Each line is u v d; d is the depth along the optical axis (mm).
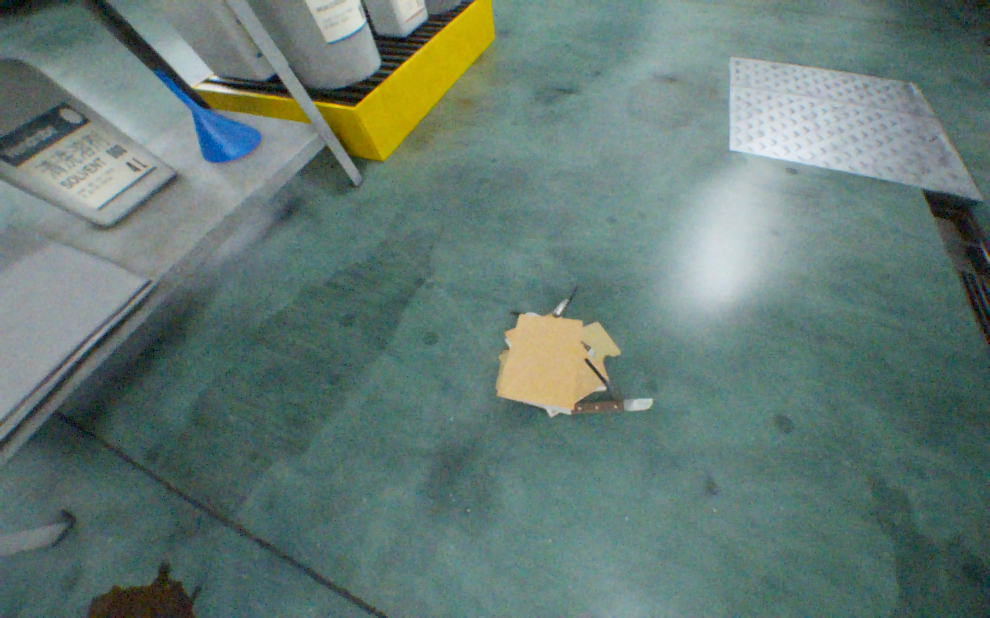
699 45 1064
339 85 743
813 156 740
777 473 420
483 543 404
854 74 927
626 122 848
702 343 519
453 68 986
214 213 525
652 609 361
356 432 483
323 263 659
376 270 640
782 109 846
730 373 491
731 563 377
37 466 486
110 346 430
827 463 421
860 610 346
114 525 439
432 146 844
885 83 895
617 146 796
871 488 403
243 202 538
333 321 585
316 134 629
